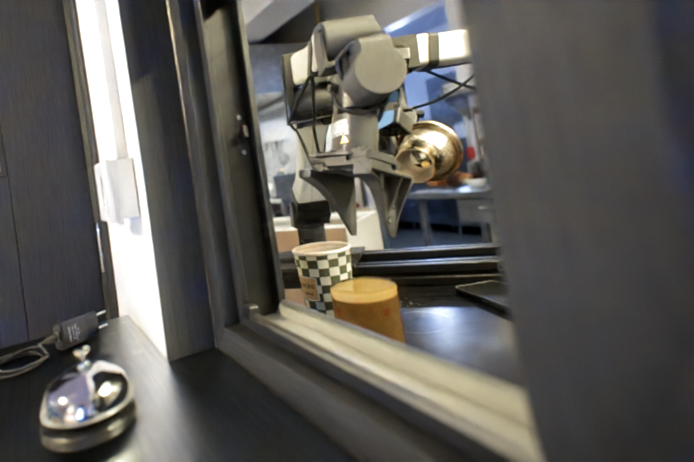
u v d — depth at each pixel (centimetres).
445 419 26.9
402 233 646.0
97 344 63.9
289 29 509.3
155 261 53.9
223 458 33.9
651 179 15.6
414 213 644.6
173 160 55.8
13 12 91.5
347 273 67.5
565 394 18.9
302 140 80.2
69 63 94.9
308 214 97.2
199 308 55.5
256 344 46.4
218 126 52.9
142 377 50.5
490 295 72.4
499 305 68.0
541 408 19.9
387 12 376.9
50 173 91.6
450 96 303.0
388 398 31.3
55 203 91.4
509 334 59.6
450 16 324.5
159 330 56.5
